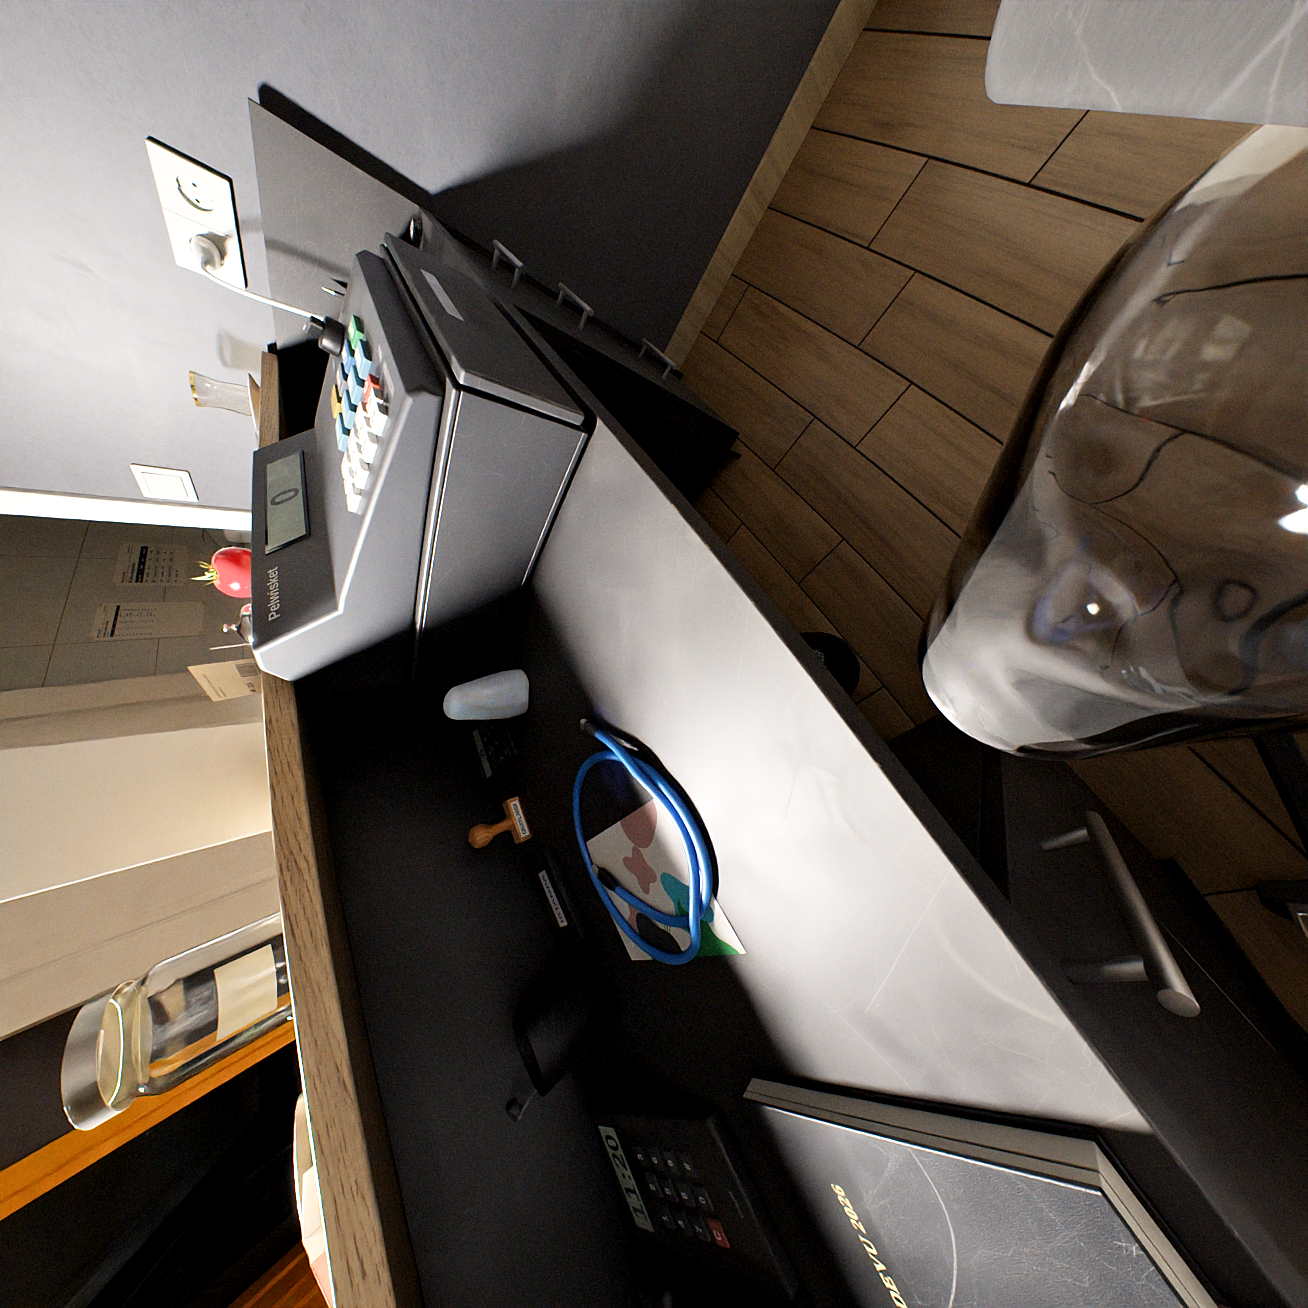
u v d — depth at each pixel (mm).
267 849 1024
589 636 317
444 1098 336
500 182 622
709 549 217
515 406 235
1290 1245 124
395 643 362
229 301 568
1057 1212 109
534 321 518
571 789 378
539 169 633
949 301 643
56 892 770
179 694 1151
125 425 611
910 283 681
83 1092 202
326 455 348
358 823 442
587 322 820
